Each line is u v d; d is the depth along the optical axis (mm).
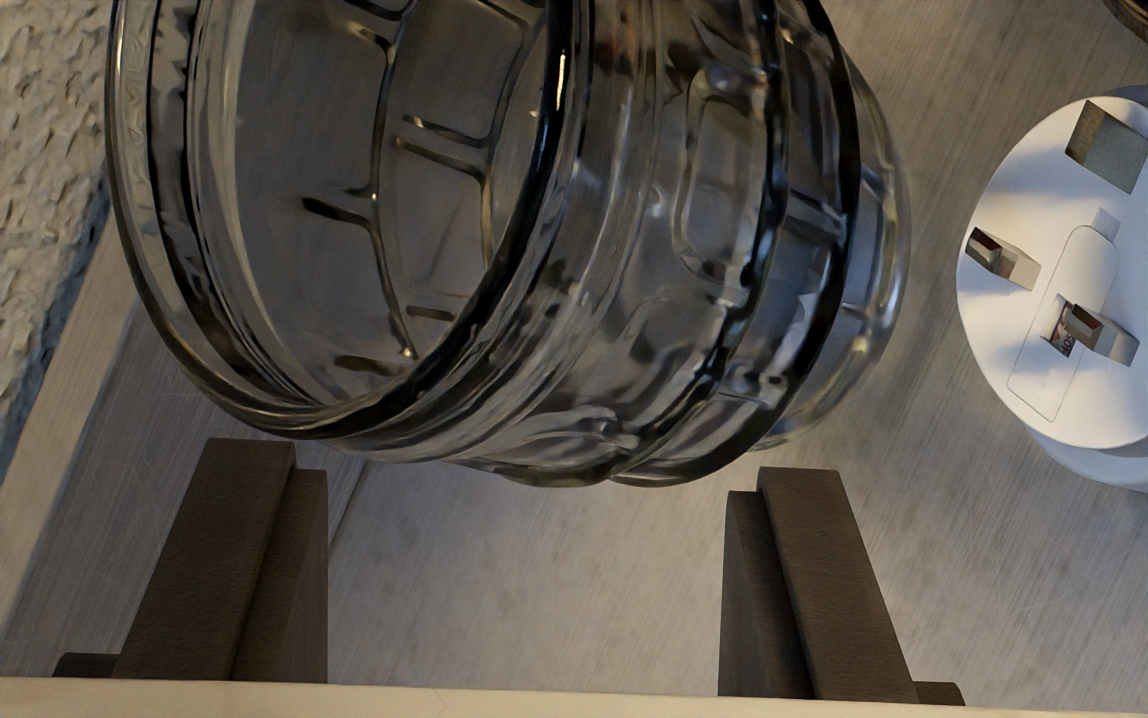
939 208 484
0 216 474
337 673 544
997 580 476
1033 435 447
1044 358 427
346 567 545
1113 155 410
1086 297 424
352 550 544
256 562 131
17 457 479
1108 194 423
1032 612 472
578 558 518
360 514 543
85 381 472
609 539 515
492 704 81
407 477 538
